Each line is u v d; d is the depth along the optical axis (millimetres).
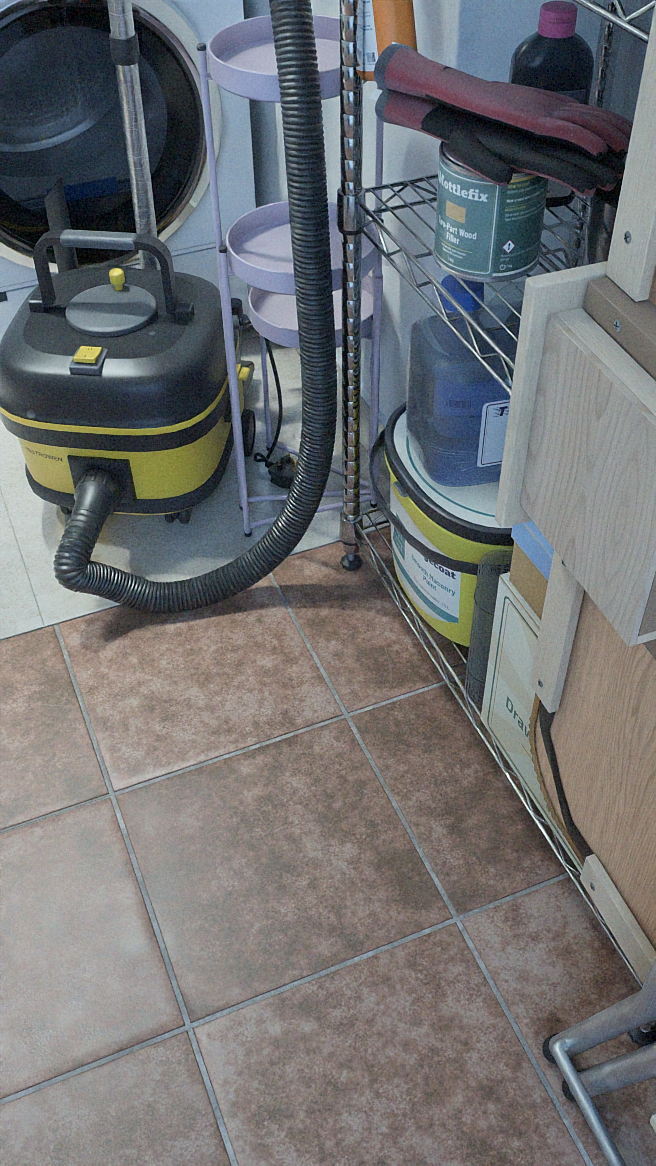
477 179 1073
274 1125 1139
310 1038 1202
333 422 1484
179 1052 1193
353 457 1556
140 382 1538
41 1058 1190
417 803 1411
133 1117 1147
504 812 1400
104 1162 1116
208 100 1348
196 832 1385
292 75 1205
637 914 1009
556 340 776
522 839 1372
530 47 1143
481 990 1237
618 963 1257
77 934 1290
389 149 1505
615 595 789
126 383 1538
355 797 1418
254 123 2005
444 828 1384
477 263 1133
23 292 1937
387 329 1693
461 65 1276
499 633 1246
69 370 1541
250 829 1387
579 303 783
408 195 1490
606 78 1313
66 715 1517
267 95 1263
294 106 1217
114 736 1491
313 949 1274
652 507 714
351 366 1449
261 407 2008
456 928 1290
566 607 958
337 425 1968
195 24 1756
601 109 1075
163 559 1732
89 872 1347
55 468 1665
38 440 1609
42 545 1758
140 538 1767
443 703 1524
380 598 1666
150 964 1264
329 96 1271
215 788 1431
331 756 1464
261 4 1802
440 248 1156
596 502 781
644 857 967
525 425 844
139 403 1551
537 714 1106
